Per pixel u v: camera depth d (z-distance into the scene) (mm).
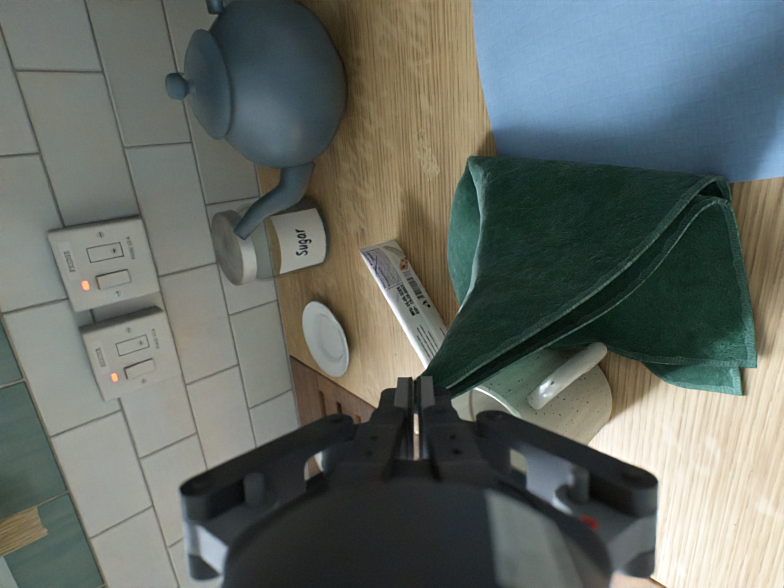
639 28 236
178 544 647
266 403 696
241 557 73
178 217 558
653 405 287
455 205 346
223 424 655
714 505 275
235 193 599
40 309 486
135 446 582
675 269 252
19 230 461
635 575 113
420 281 422
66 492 540
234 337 640
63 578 555
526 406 255
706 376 256
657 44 232
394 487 71
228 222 447
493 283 253
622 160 260
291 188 439
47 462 519
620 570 115
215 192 582
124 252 496
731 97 216
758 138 213
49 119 459
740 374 245
